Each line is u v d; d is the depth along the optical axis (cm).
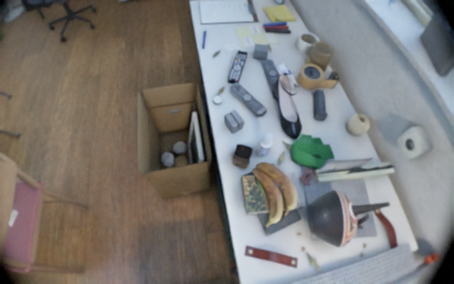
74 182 146.1
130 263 123.6
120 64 202.1
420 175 64.3
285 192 63.1
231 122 77.9
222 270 123.8
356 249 62.4
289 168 75.0
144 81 192.2
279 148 78.7
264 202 65.1
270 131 82.0
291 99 84.2
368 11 72.2
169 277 121.0
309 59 95.6
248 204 64.7
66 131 165.7
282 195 66.3
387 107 75.3
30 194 95.8
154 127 149.7
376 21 73.2
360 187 71.6
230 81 91.6
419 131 60.9
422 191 63.8
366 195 70.3
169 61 205.0
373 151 78.9
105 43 217.0
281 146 79.1
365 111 86.9
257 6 122.7
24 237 86.0
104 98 182.2
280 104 84.8
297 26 114.5
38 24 237.3
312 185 71.8
